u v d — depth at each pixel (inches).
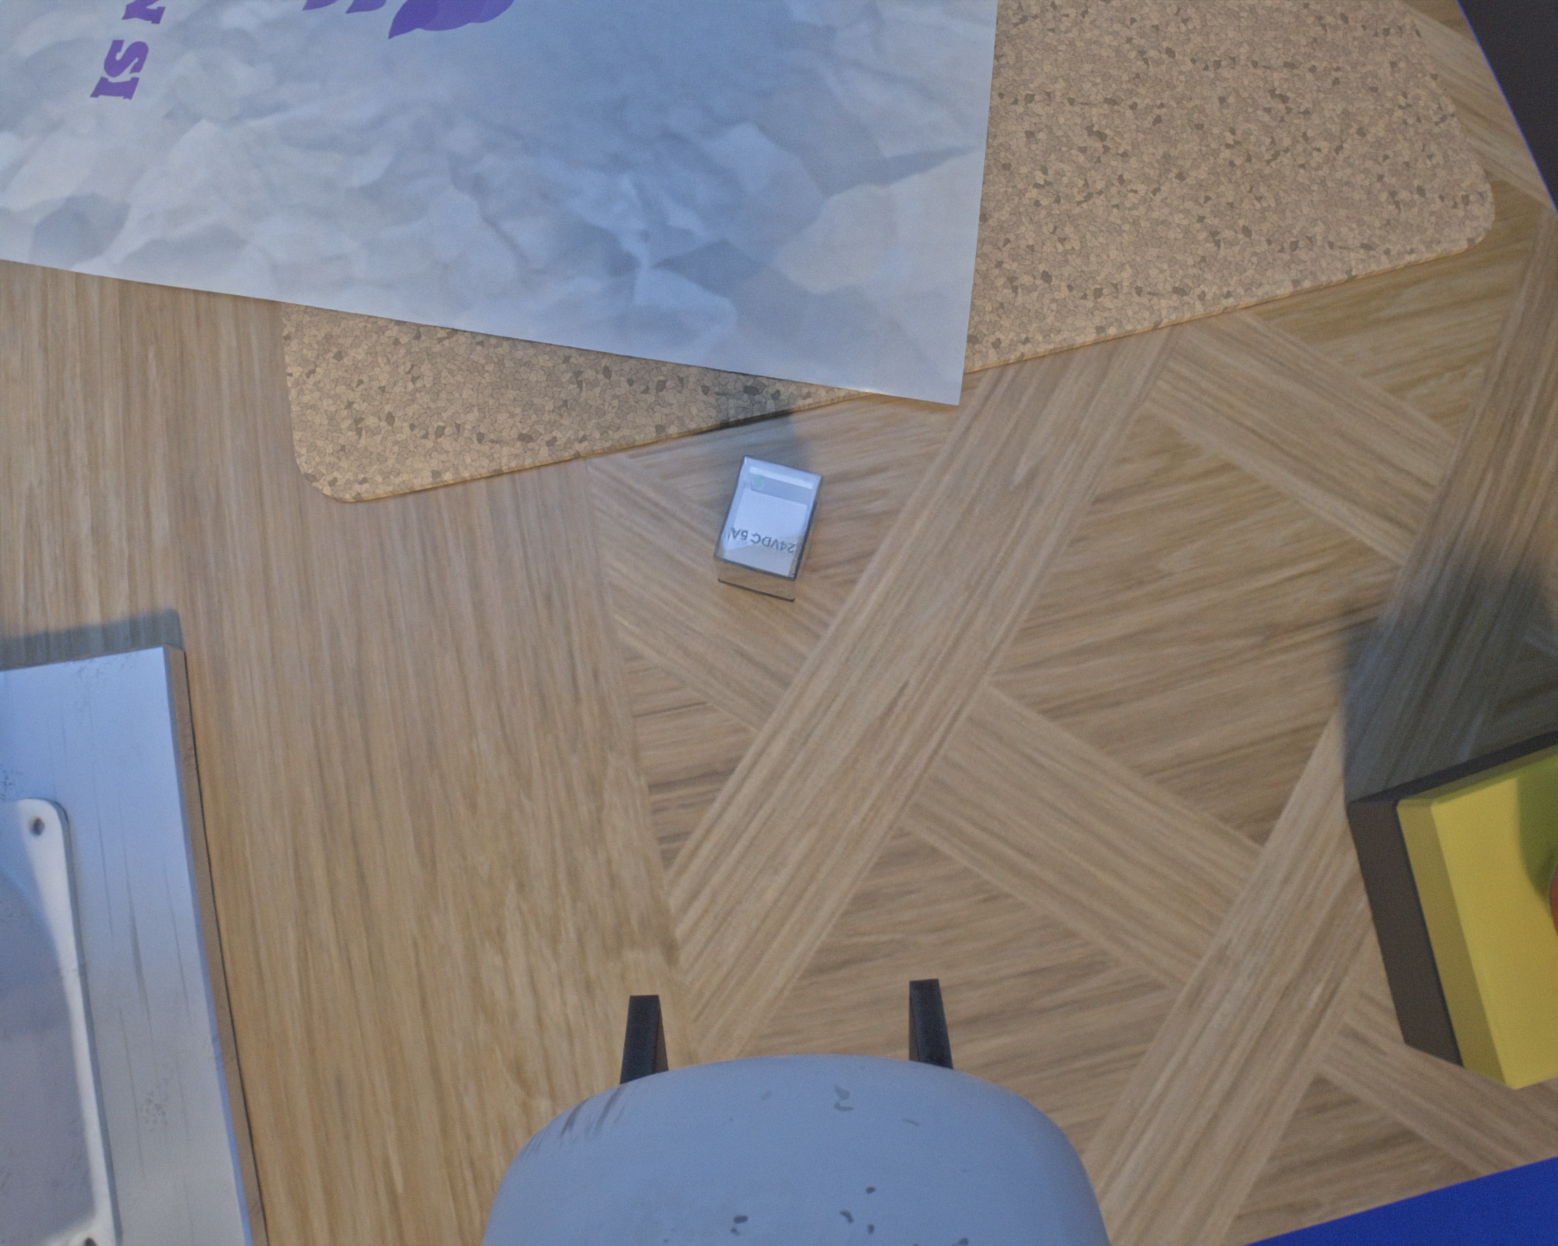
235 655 14.26
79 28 17.67
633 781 13.36
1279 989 11.77
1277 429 13.98
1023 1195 4.81
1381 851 11.56
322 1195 11.97
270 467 15.05
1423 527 13.35
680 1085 5.51
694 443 14.66
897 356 14.53
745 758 13.34
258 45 17.01
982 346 14.55
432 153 16.11
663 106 16.02
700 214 15.44
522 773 13.50
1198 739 12.86
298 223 15.94
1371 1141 11.06
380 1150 12.11
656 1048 6.47
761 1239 4.52
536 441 14.68
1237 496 13.76
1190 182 15.01
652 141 15.86
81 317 16.03
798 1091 5.31
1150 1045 11.75
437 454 14.74
